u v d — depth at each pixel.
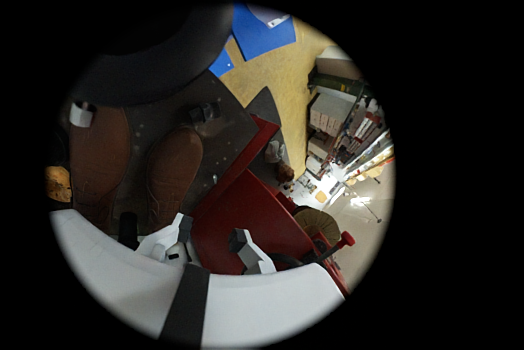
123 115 0.079
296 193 5.905
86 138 0.051
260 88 0.868
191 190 0.253
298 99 1.184
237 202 0.307
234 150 0.227
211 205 0.390
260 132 0.305
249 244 0.066
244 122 0.185
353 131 1.053
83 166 0.058
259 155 0.305
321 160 2.624
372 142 0.669
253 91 0.873
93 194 0.072
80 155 0.052
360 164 1.266
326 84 0.789
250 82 0.785
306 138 2.347
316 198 4.837
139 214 0.217
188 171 0.158
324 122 1.271
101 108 0.051
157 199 0.147
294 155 2.668
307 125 1.886
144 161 0.144
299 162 3.491
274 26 0.103
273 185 0.612
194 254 0.391
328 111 1.063
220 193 0.366
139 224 0.243
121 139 0.087
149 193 0.149
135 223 0.190
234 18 0.084
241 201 0.298
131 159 0.126
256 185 0.276
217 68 0.586
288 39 0.138
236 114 0.166
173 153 0.130
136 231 0.180
